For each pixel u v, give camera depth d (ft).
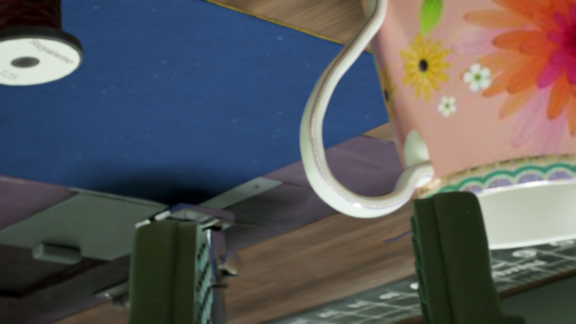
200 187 2.285
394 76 1.545
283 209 2.452
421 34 1.510
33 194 2.265
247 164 2.214
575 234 1.638
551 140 1.450
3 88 1.855
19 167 2.135
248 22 1.741
